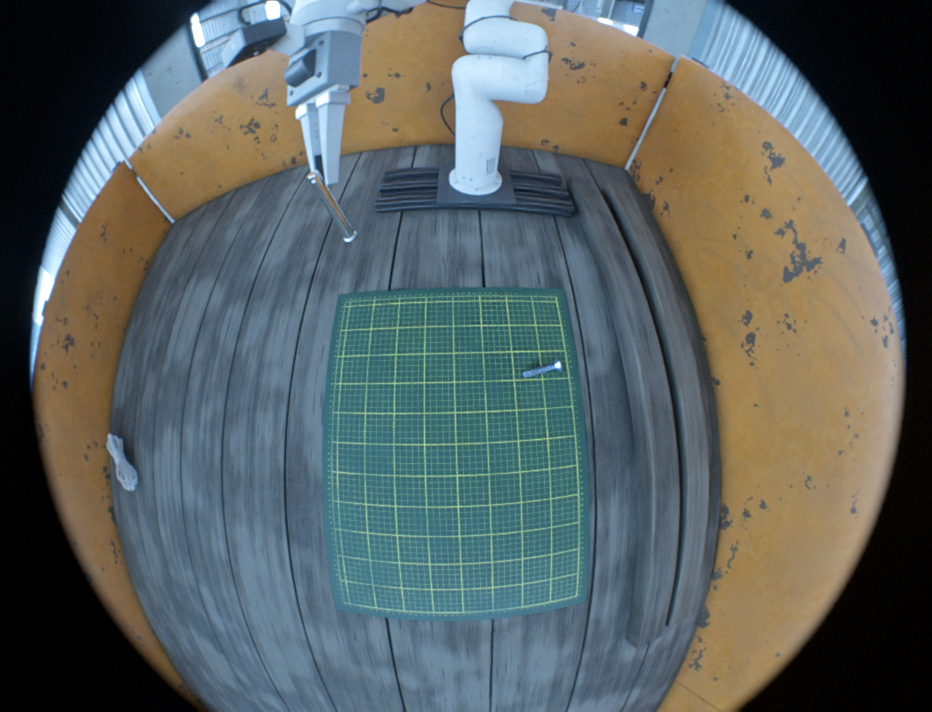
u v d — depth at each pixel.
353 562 0.346
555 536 0.373
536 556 0.362
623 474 0.409
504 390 0.447
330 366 0.448
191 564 0.276
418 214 0.567
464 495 0.393
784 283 0.240
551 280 0.521
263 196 0.612
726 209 0.351
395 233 0.547
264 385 0.433
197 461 0.368
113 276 0.330
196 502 0.337
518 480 0.403
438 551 0.362
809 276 0.173
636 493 0.398
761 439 0.303
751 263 0.320
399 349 0.462
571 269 0.534
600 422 0.438
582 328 0.492
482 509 0.387
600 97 0.469
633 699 0.191
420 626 0.314
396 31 0.297
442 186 0.553
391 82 0.454
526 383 0.452
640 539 0.358
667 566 0.305
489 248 0.540
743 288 0.356
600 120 0.548
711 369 0.474
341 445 0.408
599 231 0.512
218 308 0.482
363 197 0.588
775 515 0.212
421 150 0.664
